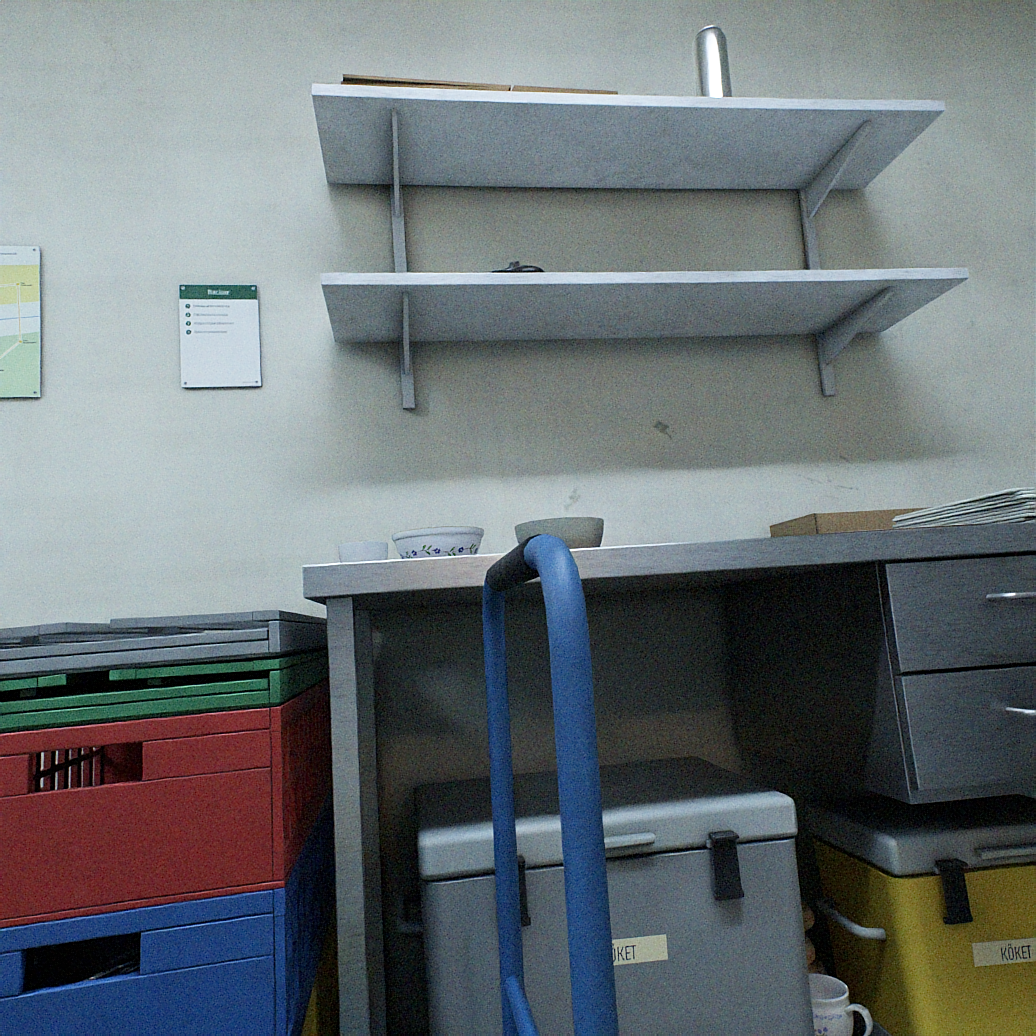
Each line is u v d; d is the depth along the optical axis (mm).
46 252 1532
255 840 860
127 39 1618
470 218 1673
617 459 1642
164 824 850
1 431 1472
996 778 1040
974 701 1051
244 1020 834
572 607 470
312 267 1606
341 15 1696
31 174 1550
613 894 1028
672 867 1044
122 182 1573
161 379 1528
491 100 1406
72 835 836
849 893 1250
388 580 940
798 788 1596
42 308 1515
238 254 1587
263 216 1606
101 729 854
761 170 1692
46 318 1513
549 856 1022
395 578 941
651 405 1672
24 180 1546
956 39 1923
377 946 1381
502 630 859
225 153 1614
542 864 1022
